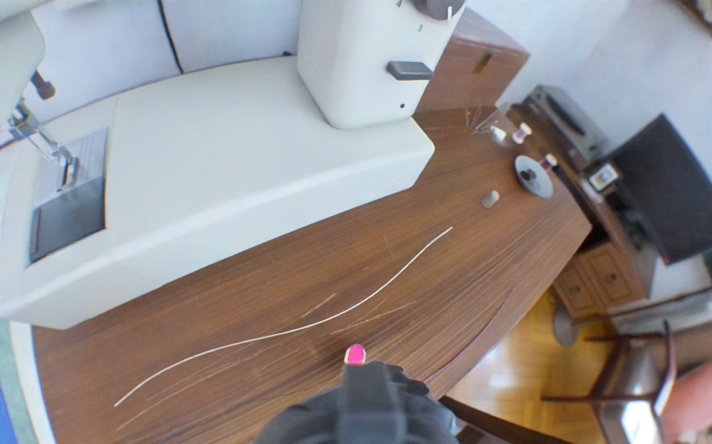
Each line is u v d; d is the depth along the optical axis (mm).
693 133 663
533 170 409
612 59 837
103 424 91
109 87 210
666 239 758
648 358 767
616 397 642
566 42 750
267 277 198
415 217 278
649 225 813
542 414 925
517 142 445
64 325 96
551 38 689
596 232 1051
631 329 1090
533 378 1002
